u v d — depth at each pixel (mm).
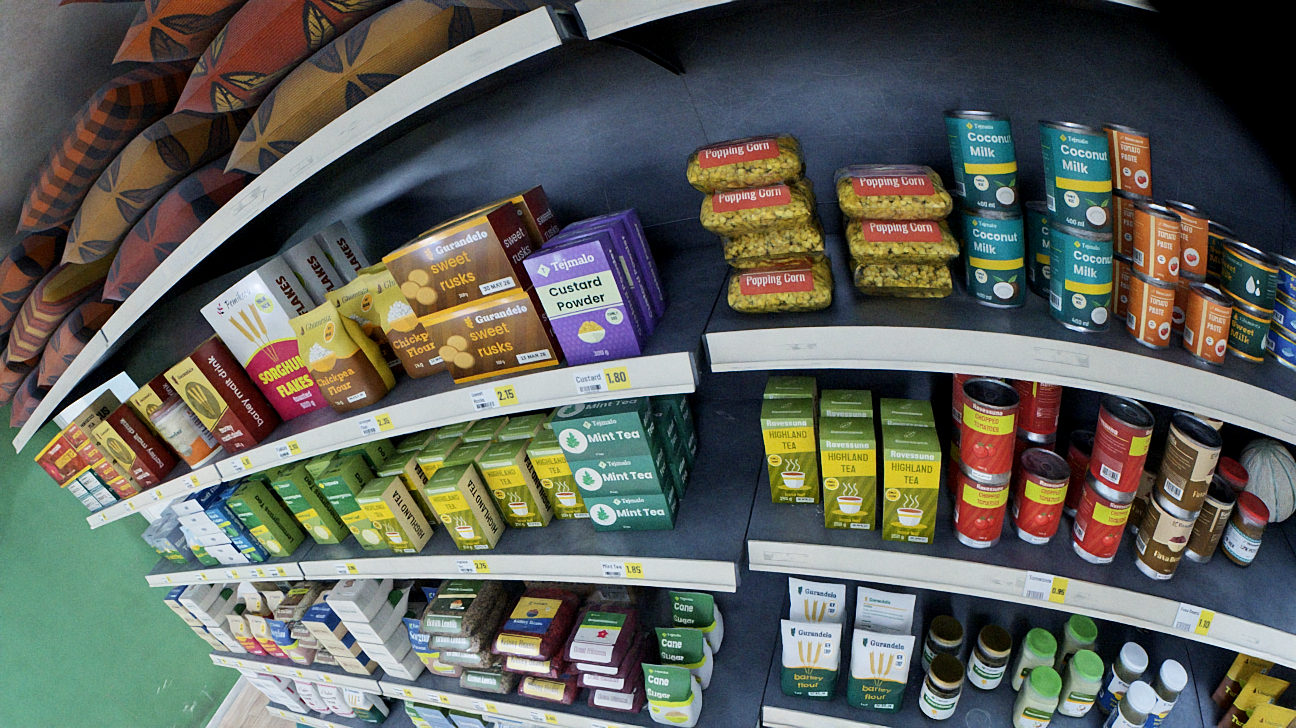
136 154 509
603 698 1205
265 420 1059
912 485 546
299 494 1225
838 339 439
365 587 1381
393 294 730
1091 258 199
